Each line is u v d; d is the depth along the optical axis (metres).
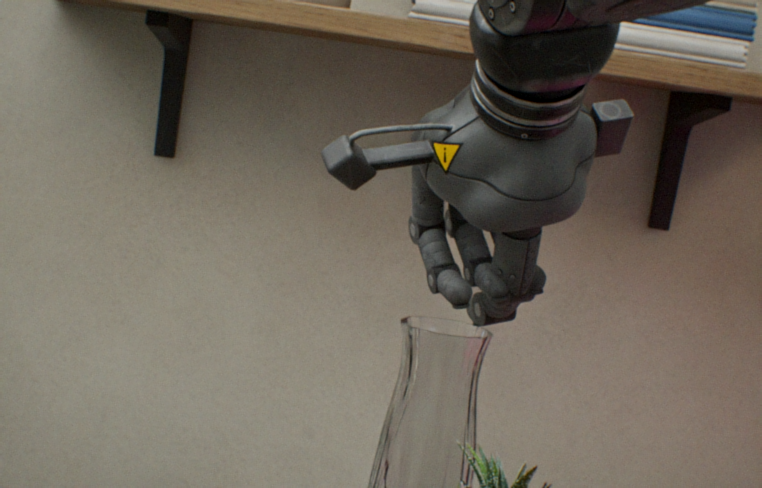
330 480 1.352
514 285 0.809
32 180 1.313
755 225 1.324
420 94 1.306
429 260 0.825
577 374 1.341
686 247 1.326
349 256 1.325
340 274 1.327
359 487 1.353
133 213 1.318
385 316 1.332
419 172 0.816
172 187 1.315
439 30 1.061
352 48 1.300
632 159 1.315
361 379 1.340
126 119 1.306
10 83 1.301
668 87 1.167
